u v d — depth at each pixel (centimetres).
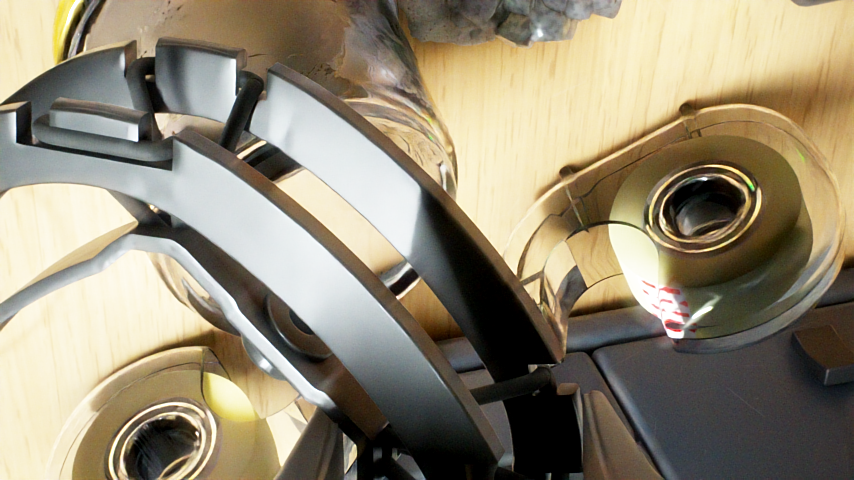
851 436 59.3
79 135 25.9
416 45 53.4
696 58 57.4
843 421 59.7
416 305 60.2
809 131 61.2
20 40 48.9
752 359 61.4
